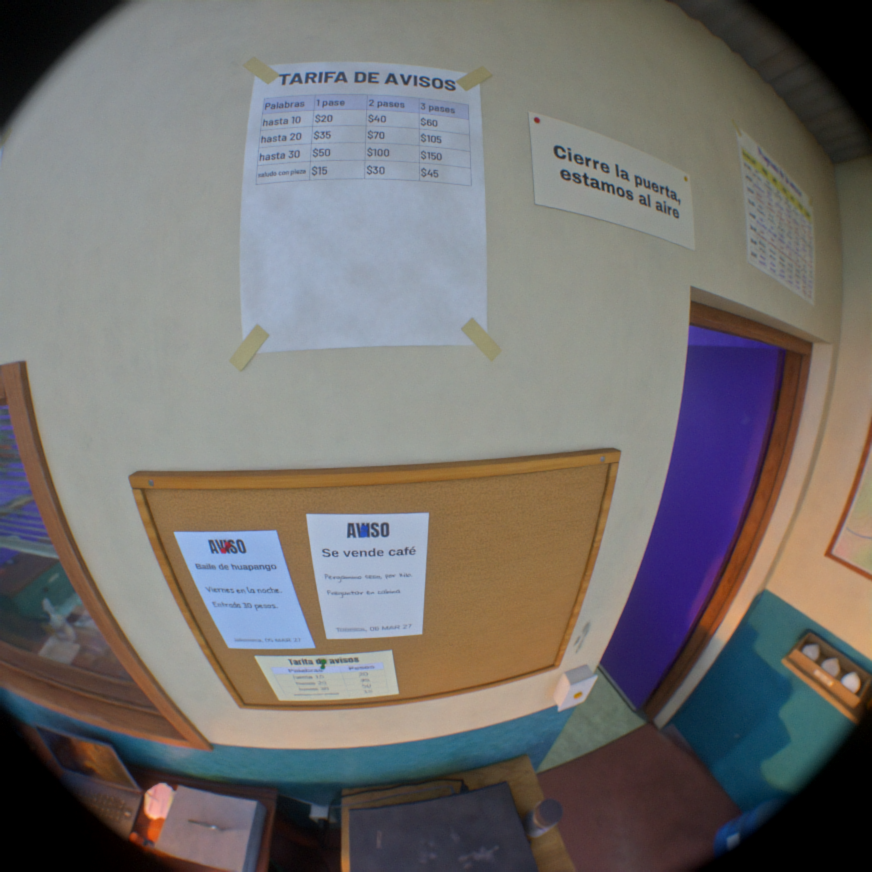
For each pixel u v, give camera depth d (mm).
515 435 336
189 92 176
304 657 344
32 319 189
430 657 385
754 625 736
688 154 293
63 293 196
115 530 266
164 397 252
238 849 262
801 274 401
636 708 1081
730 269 352
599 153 273
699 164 300
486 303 294
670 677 990
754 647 708
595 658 512
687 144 289
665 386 368
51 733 257
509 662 426
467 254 279
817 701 397
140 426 251
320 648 345
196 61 165
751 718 604
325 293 263
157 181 197
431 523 326
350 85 211
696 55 248
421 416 310
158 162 191
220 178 213
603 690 1268
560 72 239
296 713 394
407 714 442
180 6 129
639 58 243
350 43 196
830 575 505
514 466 324
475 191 264
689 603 939
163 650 317
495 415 326
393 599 343
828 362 520
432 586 349
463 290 287
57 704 291
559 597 404
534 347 316
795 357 620
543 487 345
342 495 299
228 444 277
